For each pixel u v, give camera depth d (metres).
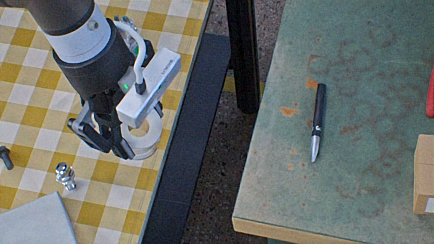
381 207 0.933
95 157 1.185
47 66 1.268
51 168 1.182
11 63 1.276
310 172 0.961
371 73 1.019
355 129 0.983
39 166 1.185
